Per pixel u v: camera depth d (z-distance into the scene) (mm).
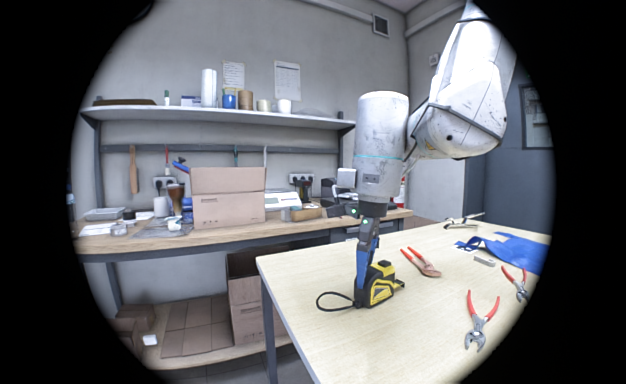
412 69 2058
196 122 1367
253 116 1298
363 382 255
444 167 1829
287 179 1663
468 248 711
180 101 1314
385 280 434
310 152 1684
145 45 1180
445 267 583
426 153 340
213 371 1058
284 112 1350
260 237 849
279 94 1581
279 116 1309
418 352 299
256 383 1006
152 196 1292
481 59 240
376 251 724
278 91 1576
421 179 2062
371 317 393
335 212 446
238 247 859
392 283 448
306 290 494
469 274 530
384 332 351
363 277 404
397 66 2041
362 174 391
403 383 246
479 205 1753
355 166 406
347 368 280
